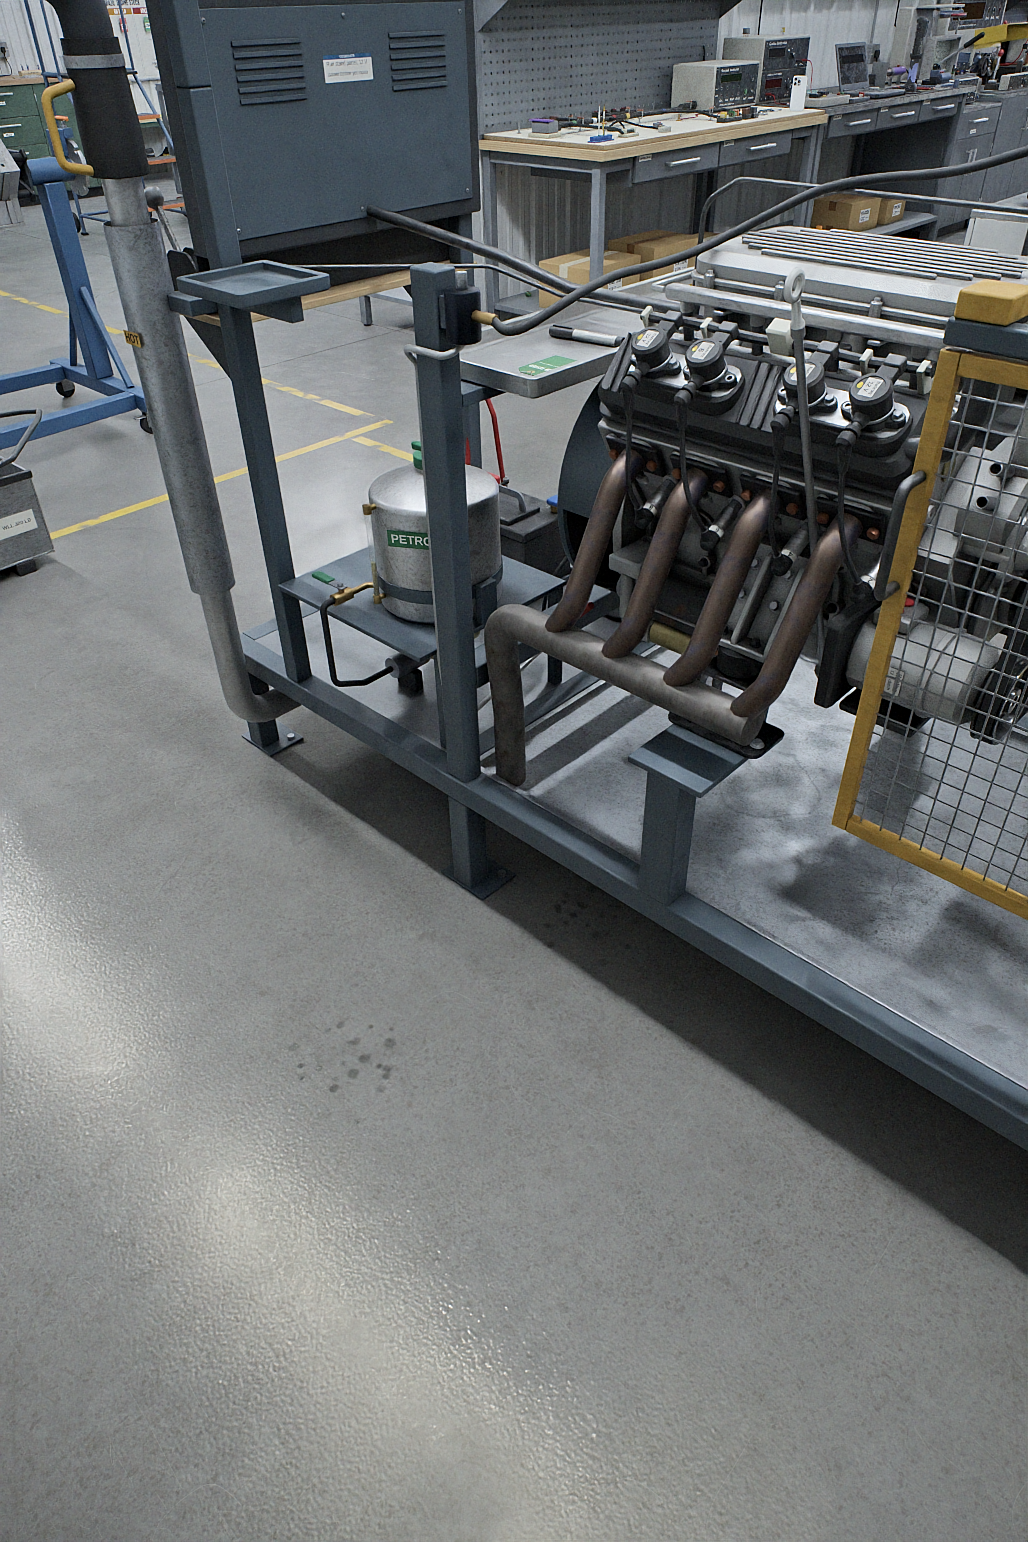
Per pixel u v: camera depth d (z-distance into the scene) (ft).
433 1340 4.350
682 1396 4.161
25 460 12.757
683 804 4.770
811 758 6.227
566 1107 5.245
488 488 5.706
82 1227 4.776
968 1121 5.142
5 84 26.754
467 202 6.979
